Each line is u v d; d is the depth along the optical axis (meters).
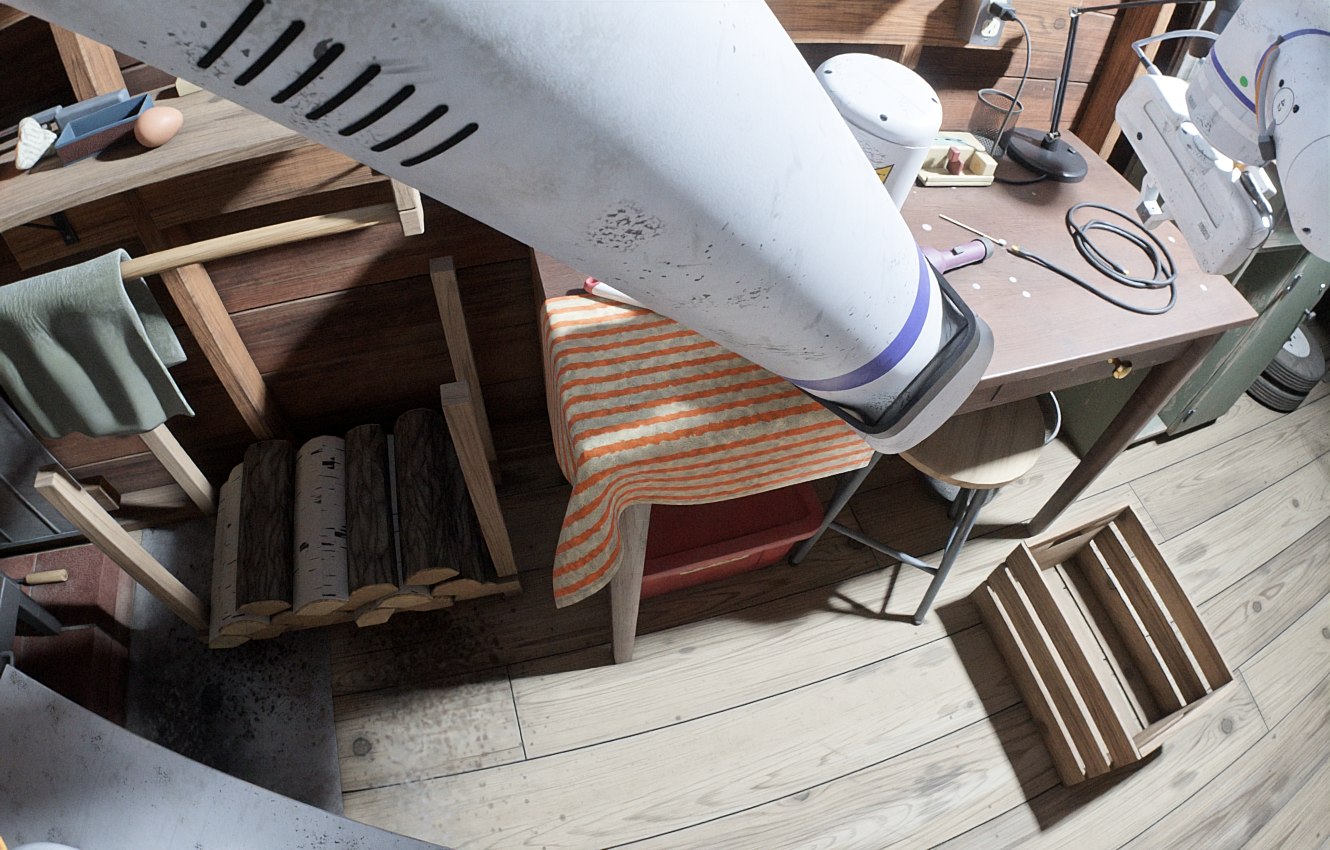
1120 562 1.285
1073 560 1.427
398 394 1.412
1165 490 1.570
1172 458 1.639
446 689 1.212
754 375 0.723
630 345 0.741
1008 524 1.496
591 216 0.155
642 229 0.165
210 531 1.375
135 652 1.175
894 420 0.343
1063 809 1.080
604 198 0.150
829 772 1.145
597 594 1.358
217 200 0.866
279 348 1.218
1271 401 1.755
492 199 0.146
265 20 0.086
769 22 0.157
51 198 0.555
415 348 1.328
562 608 1.334
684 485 0.720
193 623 1.113
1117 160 1.437
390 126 0.116
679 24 0.125
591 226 0.160
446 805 1.075
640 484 0.711
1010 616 1.242
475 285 1.251
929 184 0.987
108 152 0.608
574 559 0.693
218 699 1.142
